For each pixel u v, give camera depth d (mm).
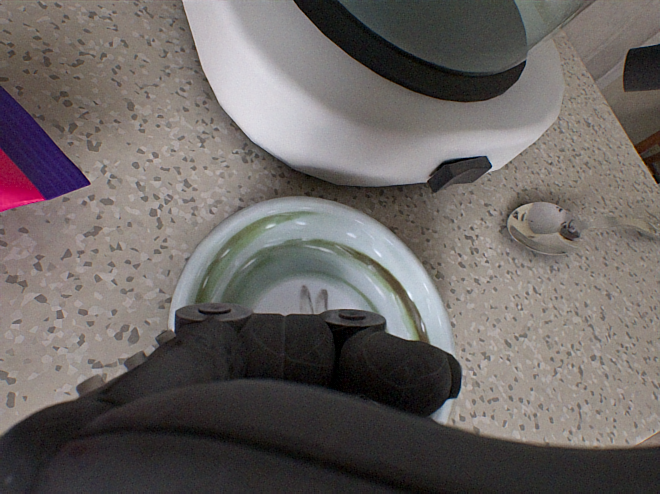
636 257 276
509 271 228
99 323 144
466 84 198
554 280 238
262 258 163
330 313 83
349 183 193
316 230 172
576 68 345
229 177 185
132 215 163
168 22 205
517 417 193
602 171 300
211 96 198
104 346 142
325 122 165
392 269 177
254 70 163
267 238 164
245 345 74
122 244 157
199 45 186
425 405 66
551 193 268
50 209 152
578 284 244
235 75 170
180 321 74
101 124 172
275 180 194
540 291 231
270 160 197
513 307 219
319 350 75
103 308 146
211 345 64
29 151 136
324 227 173
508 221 235
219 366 62
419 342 70
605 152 312
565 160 289
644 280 269
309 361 75
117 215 160
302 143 175
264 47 163
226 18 165
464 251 221
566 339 224
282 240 168
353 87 173
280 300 162
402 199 219
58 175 134
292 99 163
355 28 183
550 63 242
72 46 181
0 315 135
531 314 221
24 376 131
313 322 78
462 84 197
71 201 156
